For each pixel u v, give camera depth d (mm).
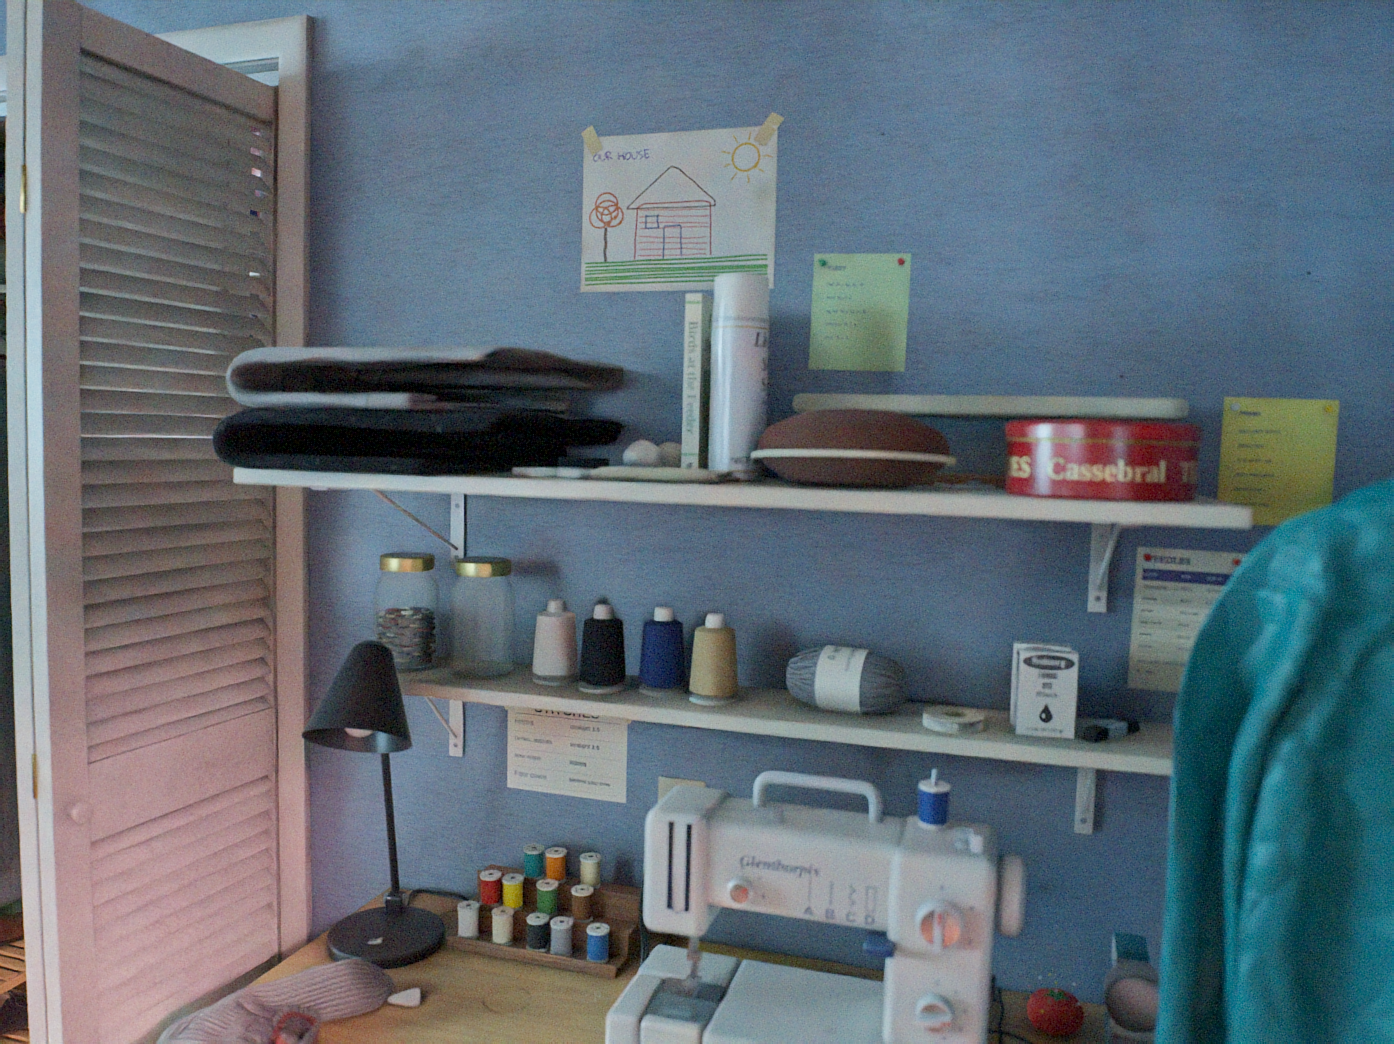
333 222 1582
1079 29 1263
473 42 1497
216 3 1621
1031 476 1015
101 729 1392
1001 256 1306
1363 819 793
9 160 1271
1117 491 966
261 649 1660
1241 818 821
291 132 1577
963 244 1319
